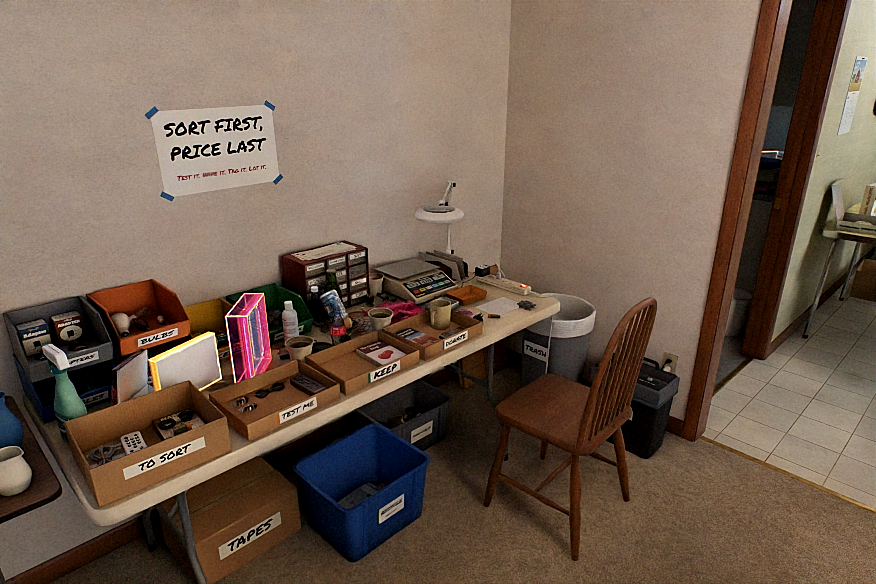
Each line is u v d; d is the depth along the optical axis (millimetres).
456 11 2624
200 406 1590
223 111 2000
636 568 2057
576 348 2730
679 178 2485
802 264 3620
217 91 1969
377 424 2417
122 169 1825
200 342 1737
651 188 2586
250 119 2075
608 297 2891
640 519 2279
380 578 2013
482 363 3277
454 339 2032
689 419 2729
